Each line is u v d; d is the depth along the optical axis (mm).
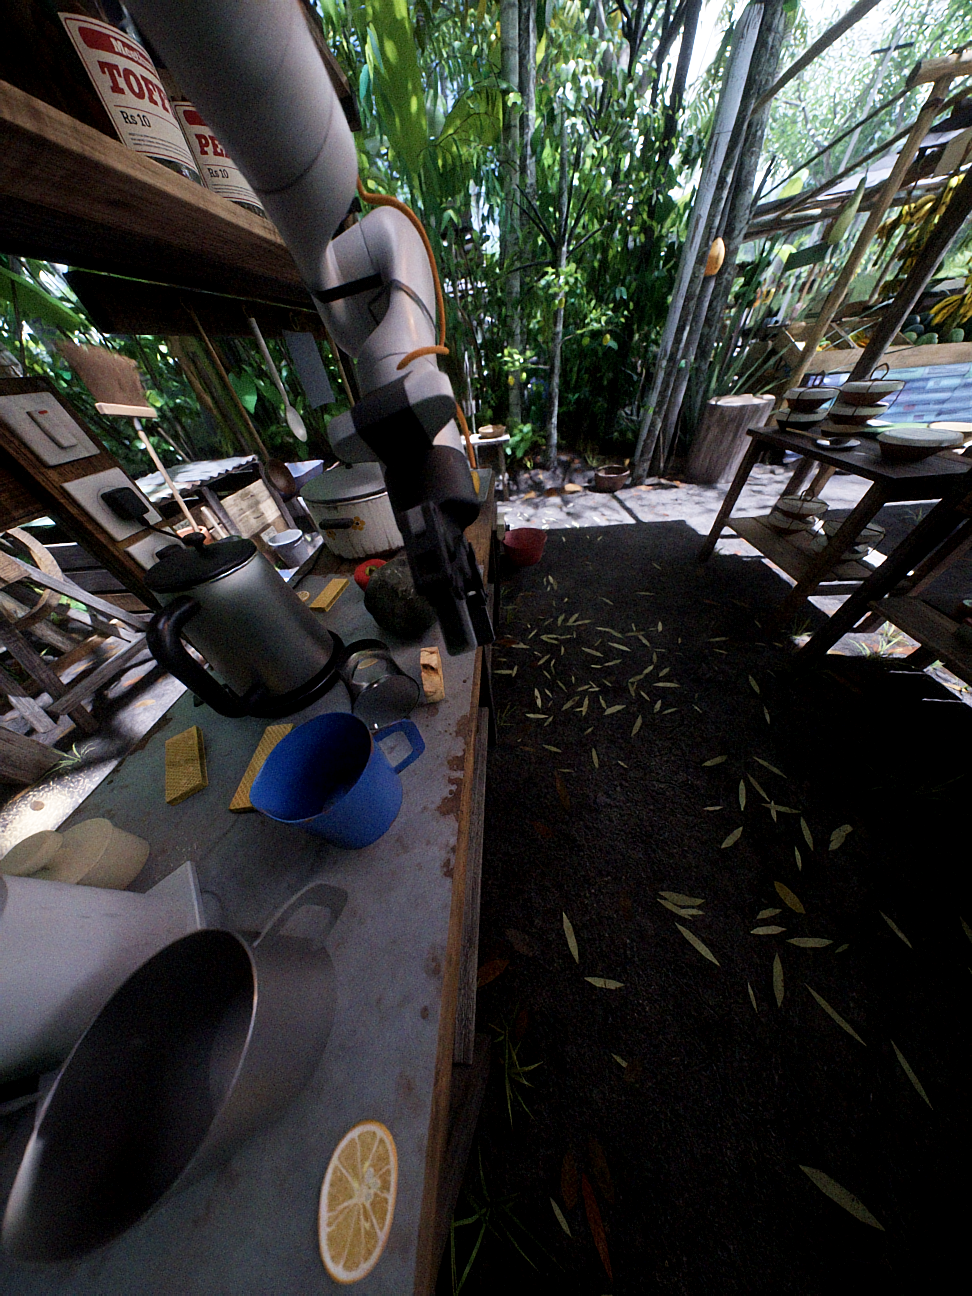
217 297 561
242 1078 154
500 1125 625
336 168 178
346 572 750
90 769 1331
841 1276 499
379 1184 185
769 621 1474
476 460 3196
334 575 742
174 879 304
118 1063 178
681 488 2917
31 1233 130
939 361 2583
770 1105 612
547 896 876
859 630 1461
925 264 1283
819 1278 499
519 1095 648
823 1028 670
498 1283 520
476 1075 487
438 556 191
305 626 438
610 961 773
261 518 2434
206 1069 219
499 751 1204
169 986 202
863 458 1101
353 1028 231
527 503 3036
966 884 809
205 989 223
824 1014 684
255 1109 166
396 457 226
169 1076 199
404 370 229
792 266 5214
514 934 825
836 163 17269
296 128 159
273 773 281
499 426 2884
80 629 2054
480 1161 583
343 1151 194
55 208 299
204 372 2745
